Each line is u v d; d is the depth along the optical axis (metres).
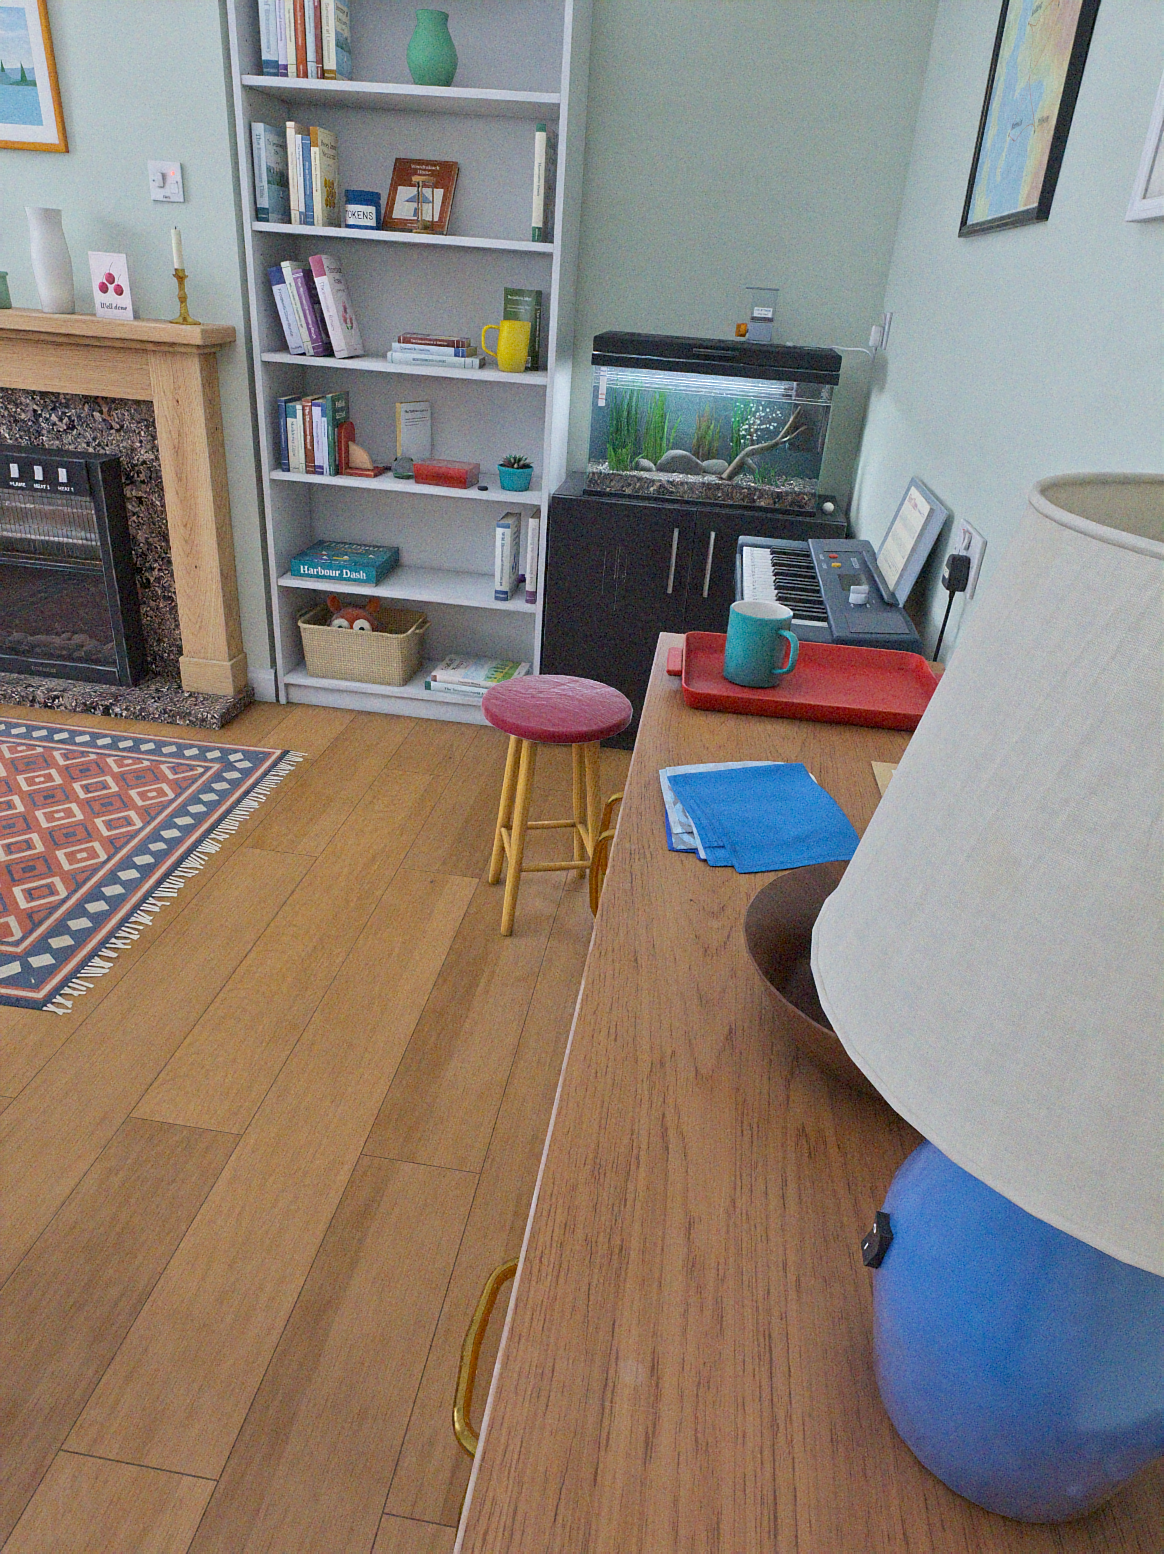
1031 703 0.289
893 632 1.533
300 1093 1.641
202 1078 1.656
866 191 2.535
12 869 2.148
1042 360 1.243
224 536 2.804
